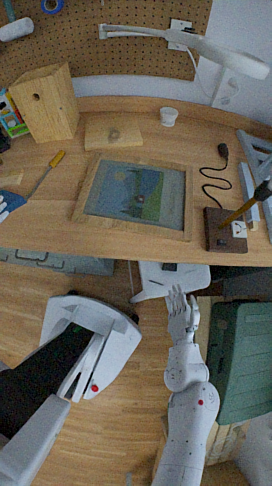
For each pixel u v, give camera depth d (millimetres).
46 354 377
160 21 231
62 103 385
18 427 140
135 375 1006
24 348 1058
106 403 927
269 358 421
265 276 752
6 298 1183
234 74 337
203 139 519
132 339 767
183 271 603
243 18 157
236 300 642
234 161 487
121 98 514
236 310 500
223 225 360
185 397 258
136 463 692
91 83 477
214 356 554
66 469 637
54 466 640
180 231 389
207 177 460
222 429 468
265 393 371
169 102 509
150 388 967
